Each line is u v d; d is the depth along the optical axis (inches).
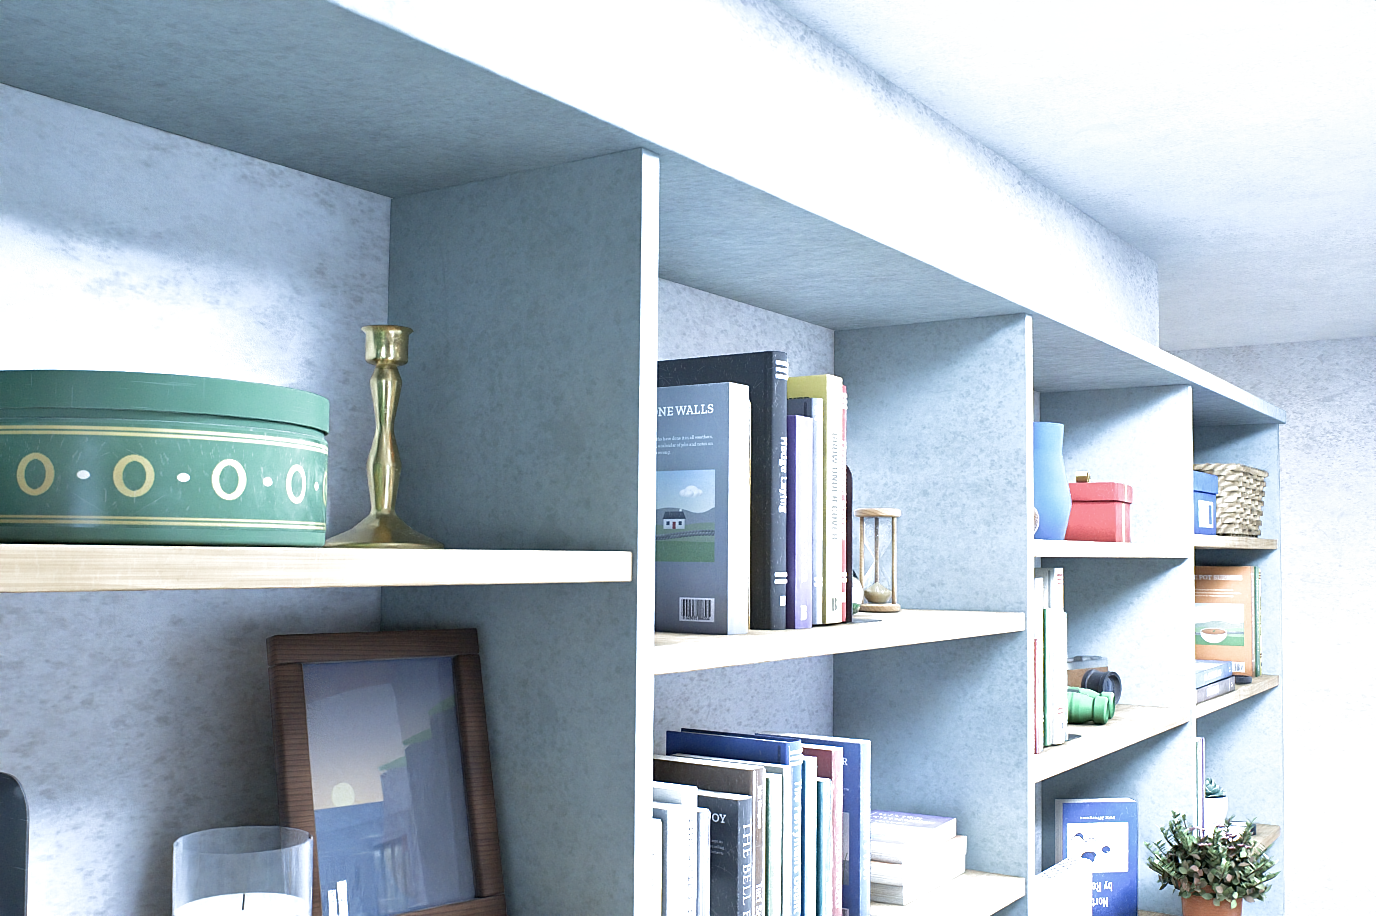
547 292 40.76
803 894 48.83
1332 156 90.76
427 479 43.19
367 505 43.83
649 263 39.12
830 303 63.17
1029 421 64.93
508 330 41.57
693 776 47.29
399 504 43.86
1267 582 116.20
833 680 69.74
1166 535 91.17
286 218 41.39
